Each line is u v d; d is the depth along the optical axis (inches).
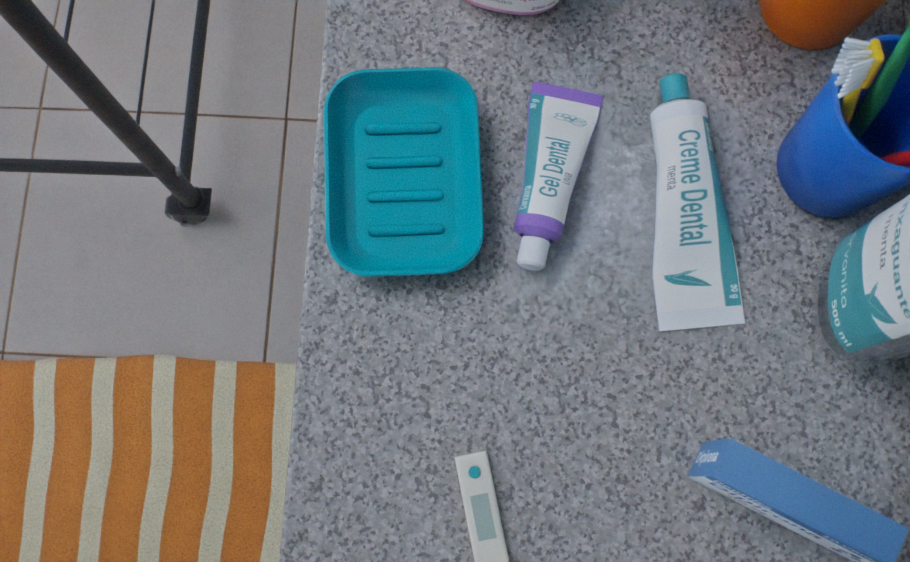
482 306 20.18
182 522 50.97
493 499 18.96
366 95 20.78
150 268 54.25
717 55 21.46
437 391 19.78
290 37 57.41
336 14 21.63
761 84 21.31
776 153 20.95
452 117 20.82
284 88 56.70
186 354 53.19
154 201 55.12
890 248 16.57
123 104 56.43
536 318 20.13
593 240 20.50
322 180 20.77
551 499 19.31
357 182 20.52
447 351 19.96
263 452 51.79
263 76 56.86
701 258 20.12
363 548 19.09
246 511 51.06
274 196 55.22
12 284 54.05
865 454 19.54
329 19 21.61
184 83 56.74
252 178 55.45
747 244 20.50
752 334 20.07
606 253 20.44
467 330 20.06
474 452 19.51
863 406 19.75
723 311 20.09
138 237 54.65
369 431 19.59
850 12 19.25
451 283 20.28
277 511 51.08
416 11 21.66
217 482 51.44
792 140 19.61
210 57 57.11
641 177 20.82
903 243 16.06
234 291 53.98
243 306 53.79
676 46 21.50
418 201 20.43
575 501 19.31
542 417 19.67
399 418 19.65
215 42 57.32
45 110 56.33
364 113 20.87
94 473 51.51
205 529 50.88
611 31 21.57
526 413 19.69
